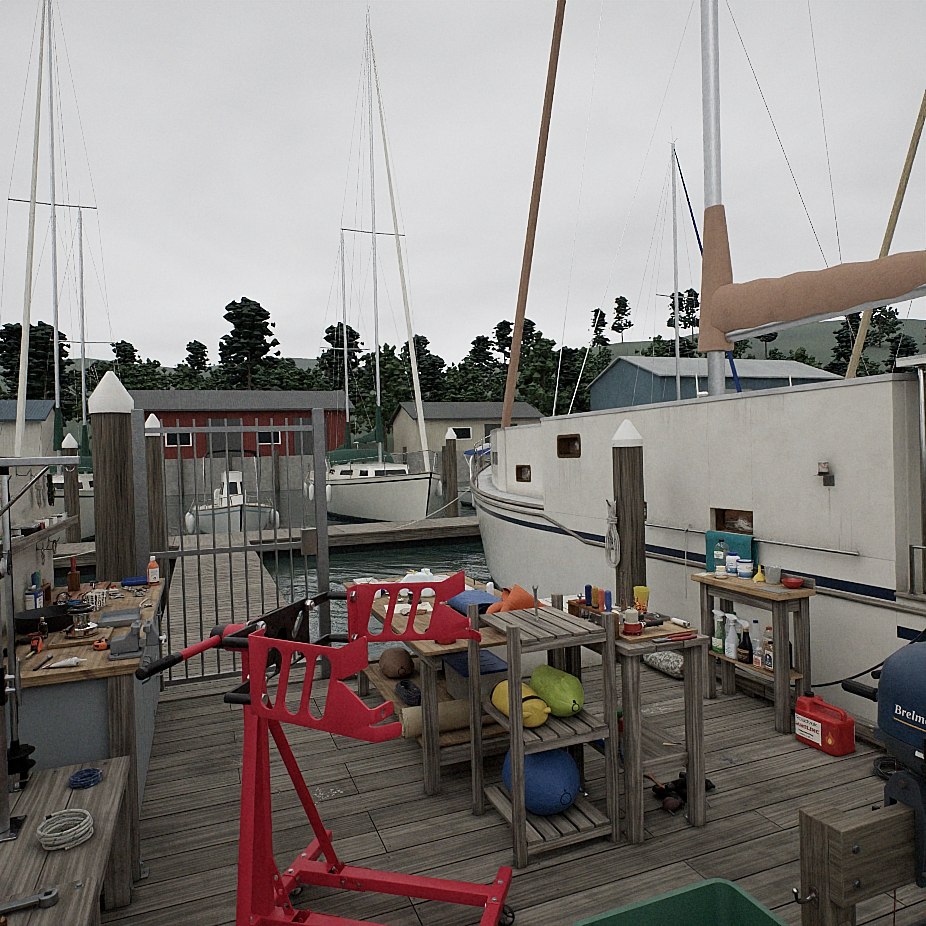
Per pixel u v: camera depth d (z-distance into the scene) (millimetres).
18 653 3006
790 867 2777
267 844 2384
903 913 2487
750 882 2690
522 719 2827
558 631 2944
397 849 2991
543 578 8262
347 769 3780
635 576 5546
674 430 5900
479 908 2586
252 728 2331
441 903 2622
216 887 2762
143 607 3882
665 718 4339
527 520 8627
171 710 4746
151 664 2067
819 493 4539
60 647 3071
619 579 5610
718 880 1762
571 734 2912
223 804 3427
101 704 2799
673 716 4368
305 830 3165
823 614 4537
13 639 2485
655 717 4360
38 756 2718
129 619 3445
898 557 4063
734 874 2744
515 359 14622
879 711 1755
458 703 3744
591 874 2772
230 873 2853
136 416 4850
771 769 3619
